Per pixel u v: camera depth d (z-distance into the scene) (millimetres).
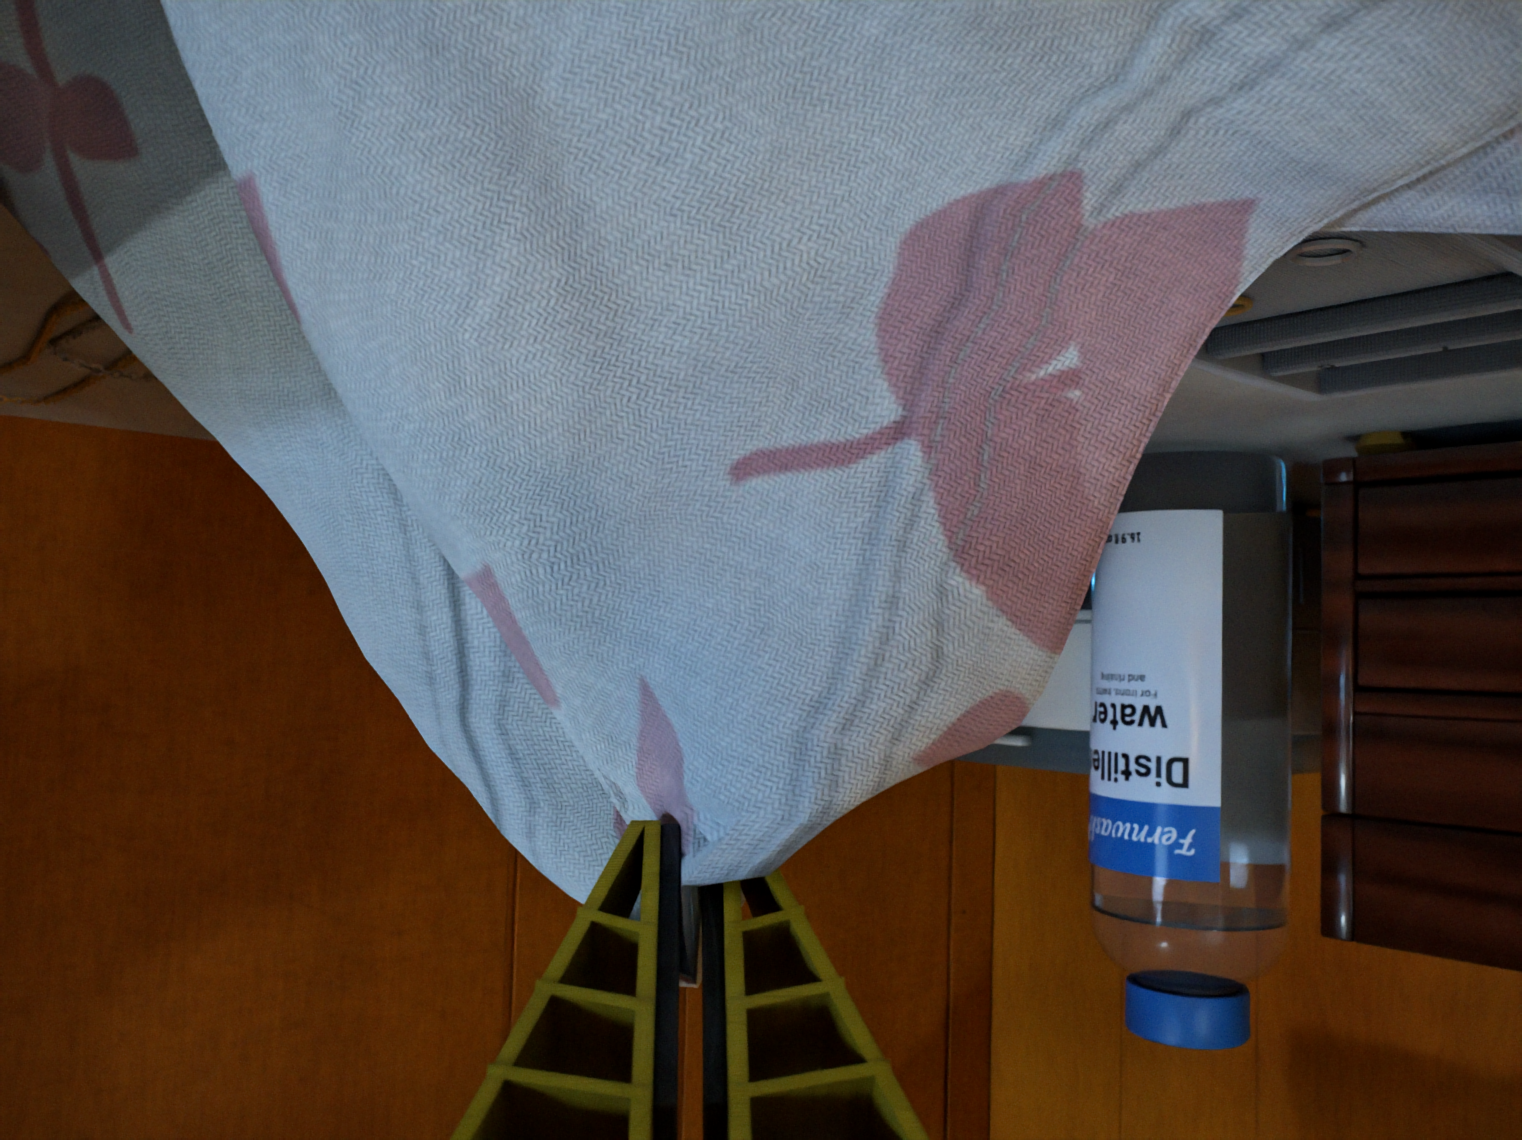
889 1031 752
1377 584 398
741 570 123
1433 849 382
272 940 526
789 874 706
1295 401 366
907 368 121
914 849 770
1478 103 94
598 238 112
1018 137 109
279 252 115
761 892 130
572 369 117
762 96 106
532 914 603
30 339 334
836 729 122
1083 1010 761
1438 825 385
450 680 139
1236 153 106
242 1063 517
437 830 574
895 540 123
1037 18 96
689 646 125
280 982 527
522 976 599
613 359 117
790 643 122
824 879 722
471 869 584
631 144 108
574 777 138
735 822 123
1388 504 397
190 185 131
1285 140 103
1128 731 439
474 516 123
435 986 571
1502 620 372
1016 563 128
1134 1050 734
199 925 508
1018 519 127
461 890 580
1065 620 133
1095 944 758
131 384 390
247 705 522
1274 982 676
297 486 141
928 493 124
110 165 133
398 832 562
